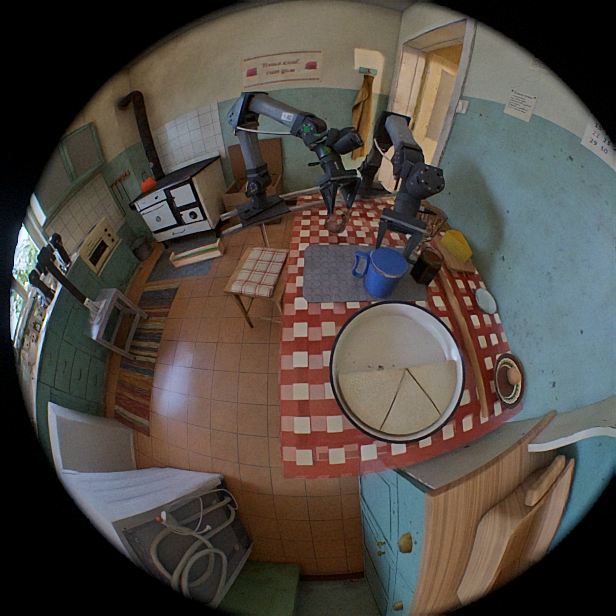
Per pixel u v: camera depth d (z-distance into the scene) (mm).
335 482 757
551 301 273
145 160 843
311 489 723
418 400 313
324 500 687
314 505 664
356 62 547
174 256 1378
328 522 598
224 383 995
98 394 562
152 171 936
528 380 335
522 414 323
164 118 562
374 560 258
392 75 642
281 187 1648
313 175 1692
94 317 569
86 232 563
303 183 1769
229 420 884
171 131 745
